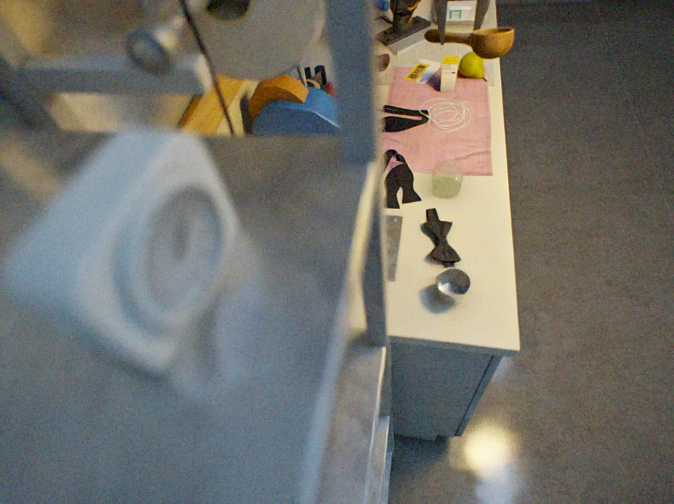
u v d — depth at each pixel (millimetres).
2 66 425
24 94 450
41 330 270
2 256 313
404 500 1297
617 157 2043
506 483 1294
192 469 210
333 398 236
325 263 276
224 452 213
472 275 829
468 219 913
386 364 680
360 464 535
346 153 330
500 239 872
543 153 2114
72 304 176
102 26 588
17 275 180
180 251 232
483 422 1404
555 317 1594
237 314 261
